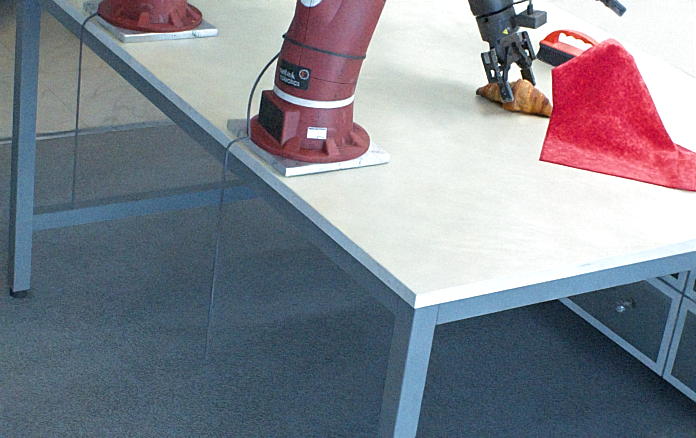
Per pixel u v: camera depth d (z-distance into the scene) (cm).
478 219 230.1
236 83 269.7
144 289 368.2
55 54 507.8
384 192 234.7
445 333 368.0
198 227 403.1
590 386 353.9
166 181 427.1
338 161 239.0
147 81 273.6
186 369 337.3
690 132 277.7
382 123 261.3
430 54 298.7
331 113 238.6
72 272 371.2
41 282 364.6
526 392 347.6
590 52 261.4
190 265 382.7
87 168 428.1
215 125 250.5
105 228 395.3
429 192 237.0
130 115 467.5
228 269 383.5
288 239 403.6
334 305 373.5
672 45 312.1
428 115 267.7
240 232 403.7
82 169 427.0
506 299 217.4
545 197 241.2
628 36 323.0
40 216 349.5
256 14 307.4
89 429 311.0
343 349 354.5
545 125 271.0
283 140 238.9
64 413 315.1
